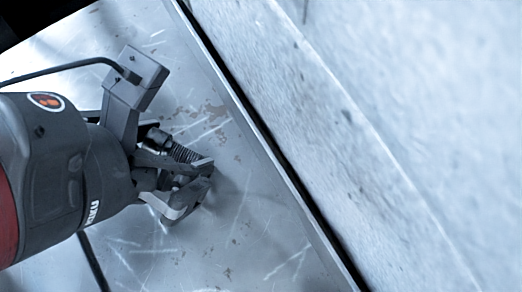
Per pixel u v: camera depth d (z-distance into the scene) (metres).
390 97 0.157
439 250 0.180
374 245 0.269
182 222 0.394
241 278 0.374
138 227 0.393
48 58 0.470
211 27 0.393
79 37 0.480
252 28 0.276
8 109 0.191
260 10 0.243
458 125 0.124
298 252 0.381
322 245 0.334
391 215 0.217
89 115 0.352
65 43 0.478
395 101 0.155
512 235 0.121
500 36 0.089
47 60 0.469
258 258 0.380
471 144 0.122
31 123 0.195
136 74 0.265
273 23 0.235
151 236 0.390
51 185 0.214
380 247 0.260
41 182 0.206
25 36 0.926
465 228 0.148
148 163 0.322
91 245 0.387
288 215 0.394
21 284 0.360
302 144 0.311
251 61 0.323
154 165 0.326
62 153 0.212
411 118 0.150
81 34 0.481
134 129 0.296
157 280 0.374
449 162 0.139
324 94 0.220
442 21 0.107
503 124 0.104
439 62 0.118
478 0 0.090
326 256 0.342
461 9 0.097
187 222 0.394
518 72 0.089
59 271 0.366
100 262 0.381
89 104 0.444
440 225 0.174
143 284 0.373
